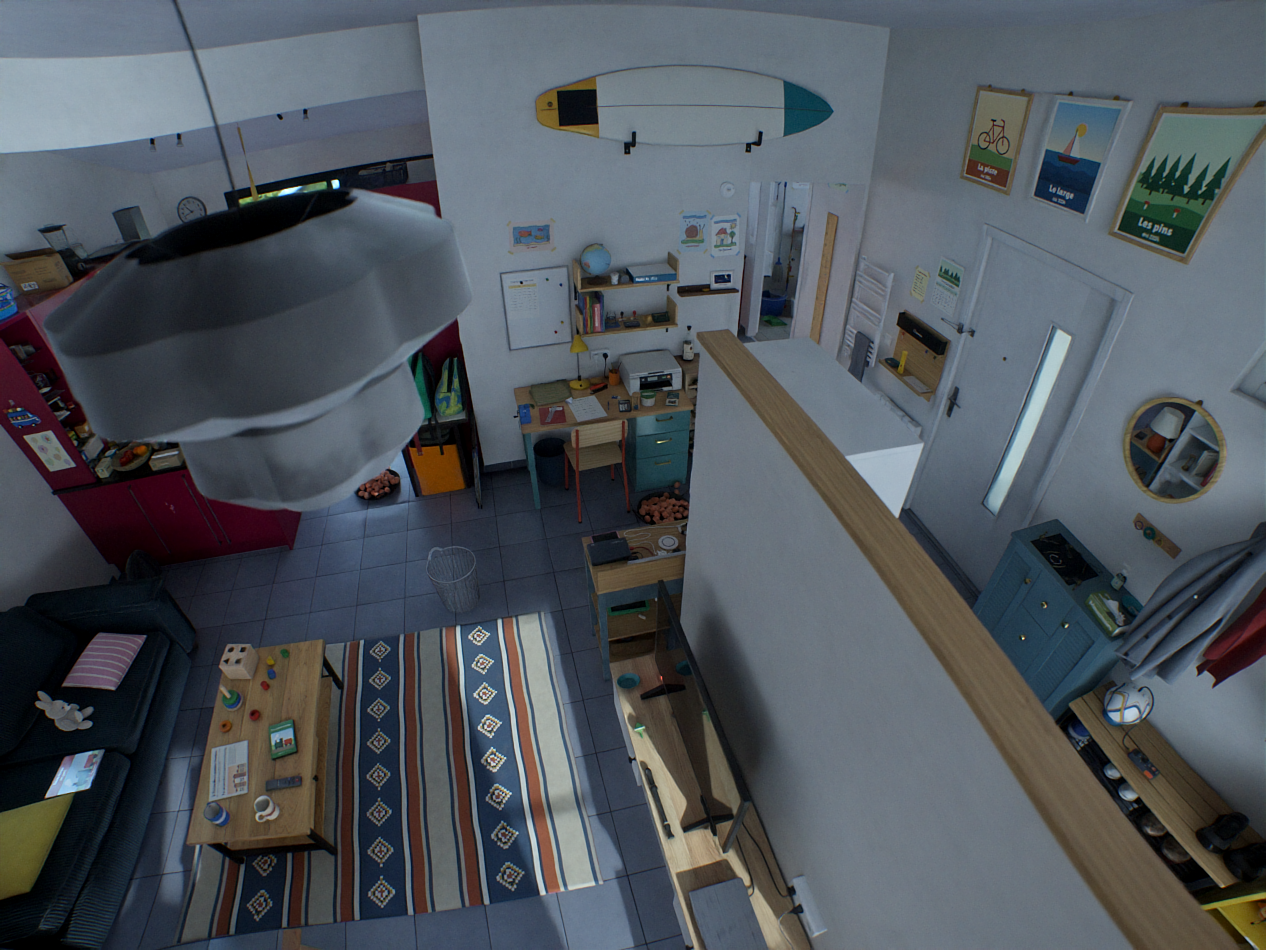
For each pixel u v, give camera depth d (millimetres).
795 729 1757
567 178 3521
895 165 3651
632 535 3051
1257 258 1721
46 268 3044
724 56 3220
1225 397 1903
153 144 3410
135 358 606
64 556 3231
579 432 3837
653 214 3807
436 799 2700
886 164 3739
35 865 1852
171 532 3687
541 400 4167
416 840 2523
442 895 2319
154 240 818
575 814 2663
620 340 4352
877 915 1320
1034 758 816
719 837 2051
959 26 2687
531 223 3650
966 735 959
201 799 2195
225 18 1944
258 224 1096
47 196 3376
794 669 1710
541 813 2666
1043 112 2412
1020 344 3017
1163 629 2031
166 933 2064
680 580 2888
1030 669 2792
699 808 2246
